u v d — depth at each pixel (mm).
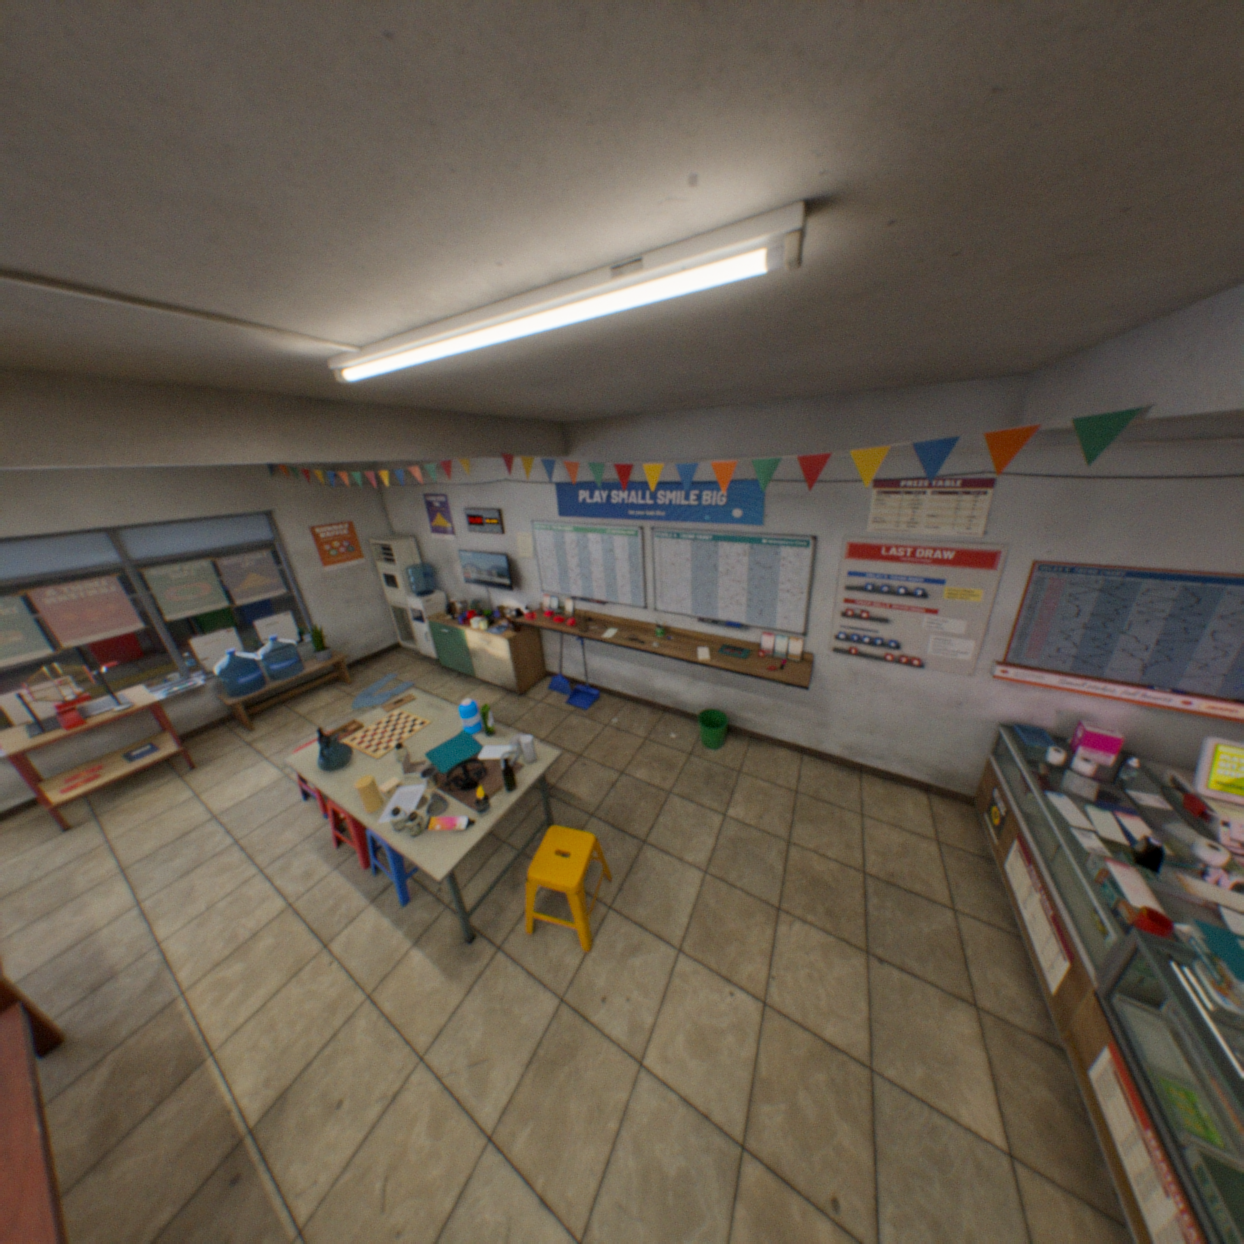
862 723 2663
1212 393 840
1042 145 406
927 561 2171
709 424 2520
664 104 341
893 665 2444
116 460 1201
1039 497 1873
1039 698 2130
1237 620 1687
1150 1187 1052
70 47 276
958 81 331
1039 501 1877
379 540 4426
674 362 1269
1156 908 1324
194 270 581
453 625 3983
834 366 1431
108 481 2902
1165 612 1785
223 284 627
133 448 1228
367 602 4624
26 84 301
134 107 323
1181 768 1924
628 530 3071
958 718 2360
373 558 4630
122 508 2972
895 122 370
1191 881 1403
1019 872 1852
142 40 274
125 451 1215
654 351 1128
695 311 830
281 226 486
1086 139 401
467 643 3991
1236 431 1537
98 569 2970
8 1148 1158
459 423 2239
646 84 322
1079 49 308
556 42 287
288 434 1563
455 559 4344
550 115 347
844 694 2659
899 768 2638
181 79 302
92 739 2966
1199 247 641
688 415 2567
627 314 831
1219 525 1633
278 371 1174
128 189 414
